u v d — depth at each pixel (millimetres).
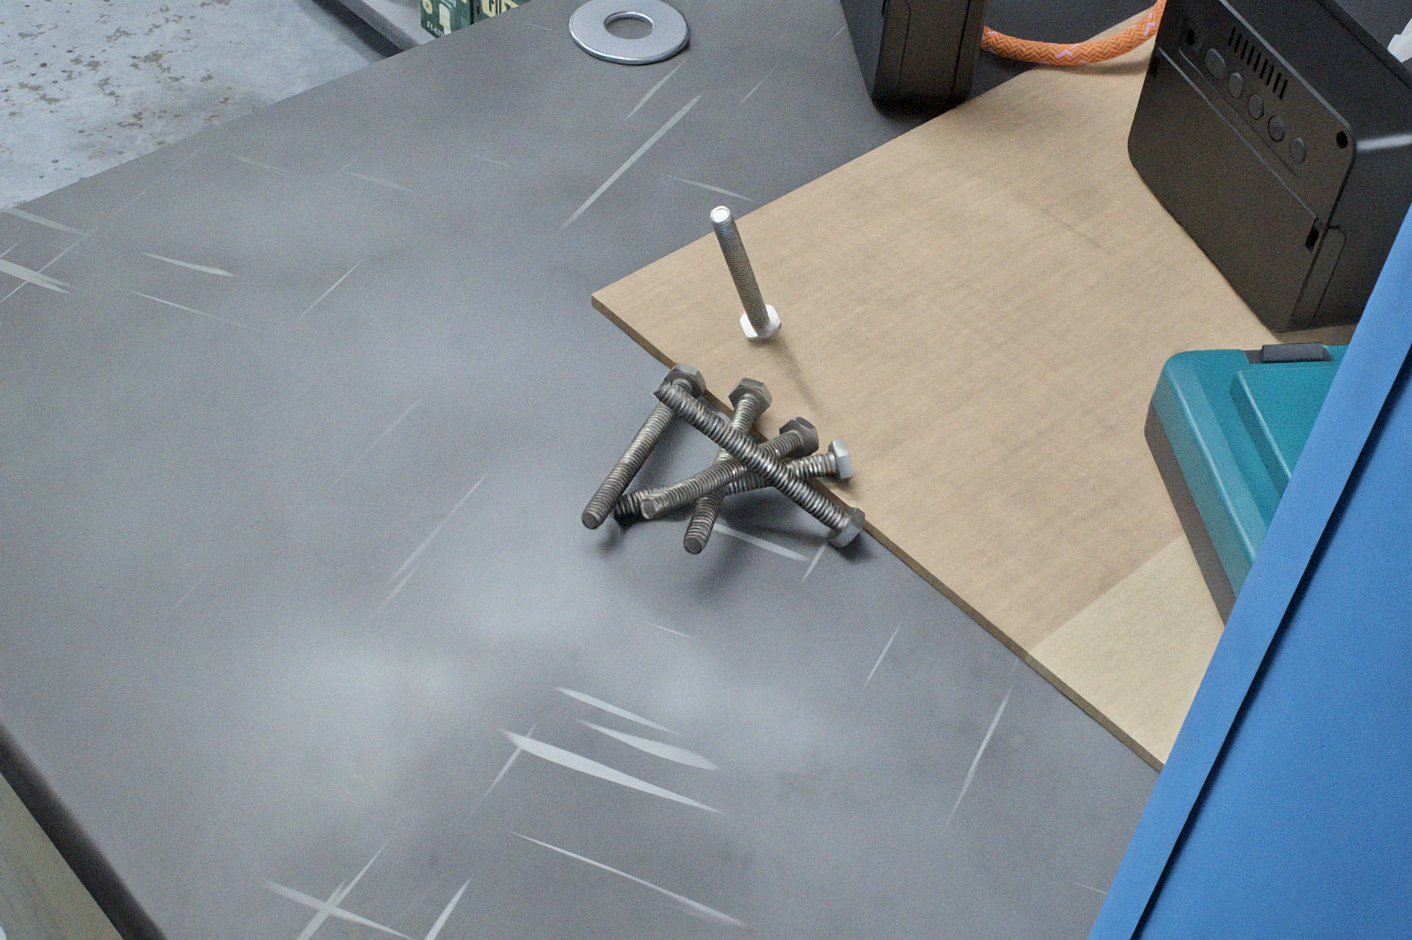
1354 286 552
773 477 488
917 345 553
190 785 431
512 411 526
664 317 554
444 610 473
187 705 447
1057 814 443
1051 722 462
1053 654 472
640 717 454
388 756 440
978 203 605
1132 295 577
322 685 454
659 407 518
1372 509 207
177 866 415
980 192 609
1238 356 512
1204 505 486
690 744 449
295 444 511
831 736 454
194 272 559
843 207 598
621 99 639
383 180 597
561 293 564
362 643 464
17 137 2040
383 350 540
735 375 538
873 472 514
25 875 616
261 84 2144
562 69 649
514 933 410
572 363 542
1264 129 548
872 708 461
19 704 443
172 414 516
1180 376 506
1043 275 581
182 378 526
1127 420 536
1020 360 552
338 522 492
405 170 602
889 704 462
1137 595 489
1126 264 588
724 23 678
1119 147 633
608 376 540
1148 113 605
